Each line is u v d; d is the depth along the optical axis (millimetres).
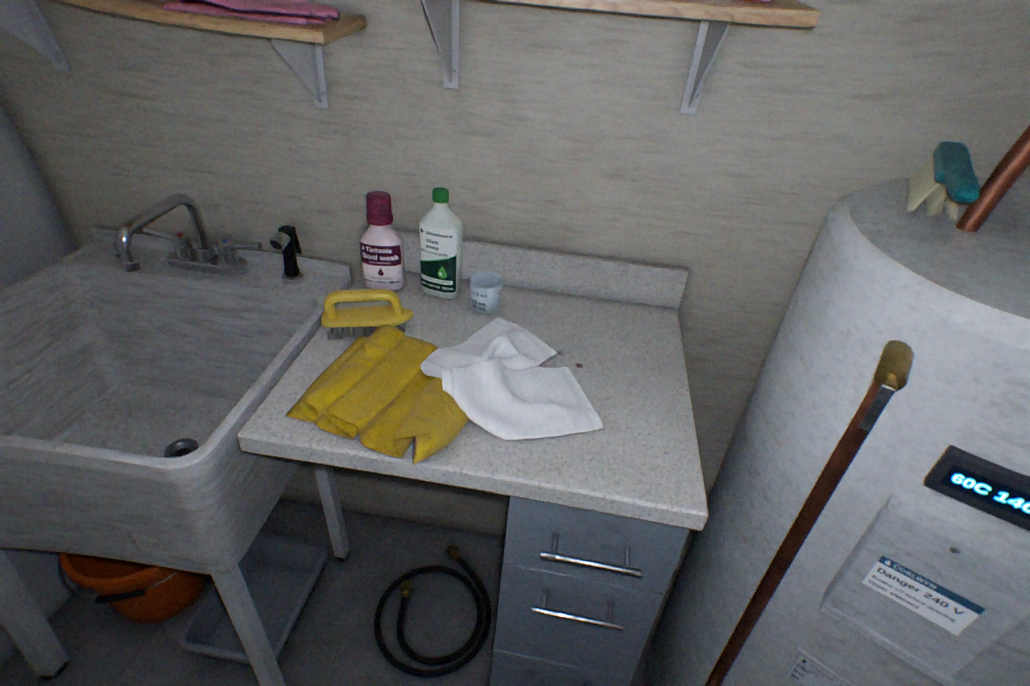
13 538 1087
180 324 1334
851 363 737
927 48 921
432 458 845
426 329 1105
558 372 1016
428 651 1512
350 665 1475
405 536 1777
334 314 1047
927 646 766
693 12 765
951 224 785
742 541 994
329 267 1315
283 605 1583
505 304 1196
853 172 1032
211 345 1351
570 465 850
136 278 1287
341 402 877
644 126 1044
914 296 655
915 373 667
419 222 1126
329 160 1180
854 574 778
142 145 1232
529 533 924
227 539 1037
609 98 1027
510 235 1207
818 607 878
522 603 1039
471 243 1212
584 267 1199
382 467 853
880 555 744
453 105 1078
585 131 1065
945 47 919
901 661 831
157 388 1444
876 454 732
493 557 1737
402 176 1173
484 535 1795
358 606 1596
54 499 982
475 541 1777
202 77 1128
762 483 929
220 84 1130
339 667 1470
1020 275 672
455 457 849
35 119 1242
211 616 1511
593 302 1223
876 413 633
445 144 1121
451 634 1550
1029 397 603
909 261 690
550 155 1100
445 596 1632
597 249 1193
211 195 1273
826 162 1030
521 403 930
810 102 981
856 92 963
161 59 1123
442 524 1810
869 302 703
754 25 933
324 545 1738
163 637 1509
